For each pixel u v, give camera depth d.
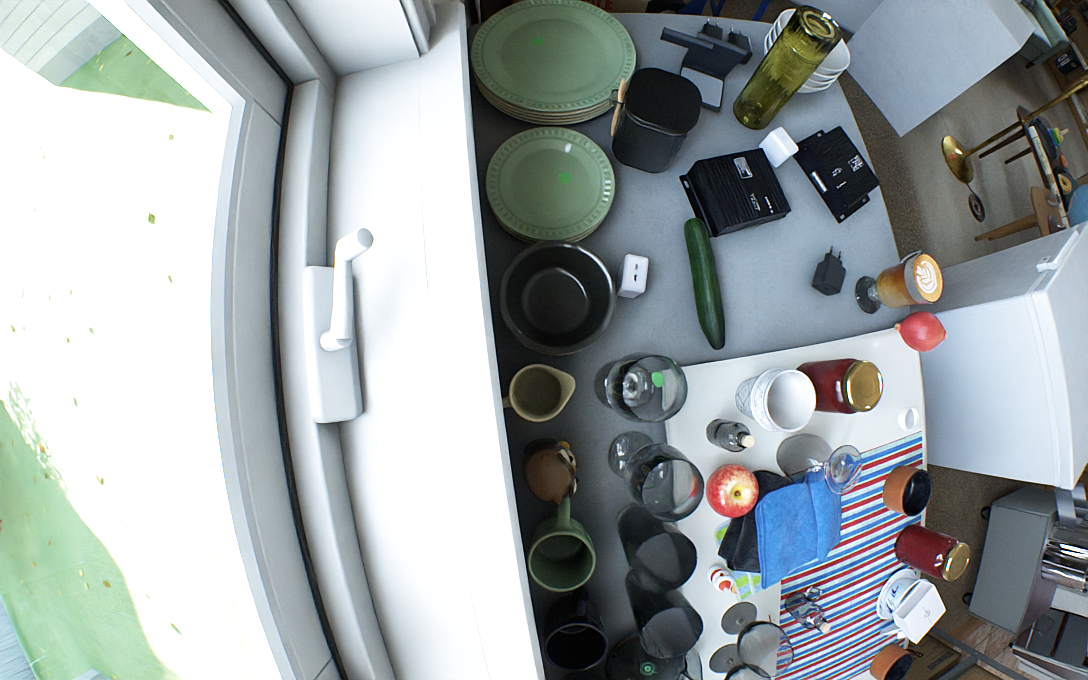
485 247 0.607
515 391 0.561
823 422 0.567
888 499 0.532
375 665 0.252
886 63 1.263
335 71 0.325
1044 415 0.560
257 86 0.246
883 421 0.567
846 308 0.603
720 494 0.499
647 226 0.613
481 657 0.279
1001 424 0.716
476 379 0.305
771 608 0.532
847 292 0.606
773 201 0.576
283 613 0.207
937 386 0.952
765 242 0.613
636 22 0.660
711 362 0.576
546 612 0.548
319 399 0.267
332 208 0.319
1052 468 0.533
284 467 0.257
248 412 0.229
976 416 0.810
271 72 0.263
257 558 0.204
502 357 0.590
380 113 0.329
